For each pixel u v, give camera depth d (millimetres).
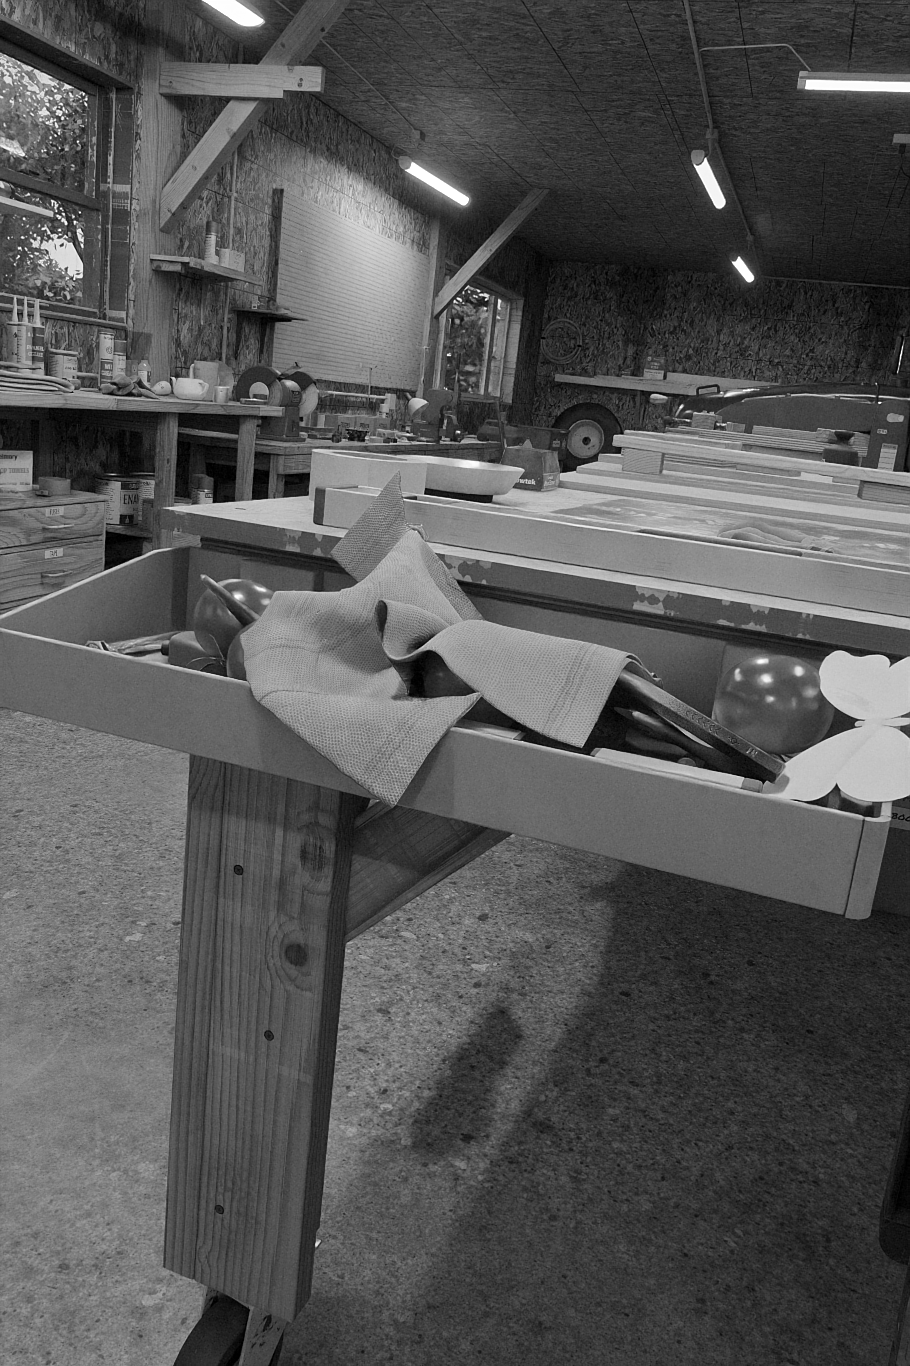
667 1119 1781
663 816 593
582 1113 1772
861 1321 1415
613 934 2395
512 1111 1758
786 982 2270
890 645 733
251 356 5859
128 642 873
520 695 652
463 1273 1421
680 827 591
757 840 577
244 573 915
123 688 708
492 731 645
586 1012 2072
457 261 8780
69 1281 1341
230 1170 1075
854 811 707
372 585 730
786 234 8607
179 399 4384
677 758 777
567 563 857
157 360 4924
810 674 677
